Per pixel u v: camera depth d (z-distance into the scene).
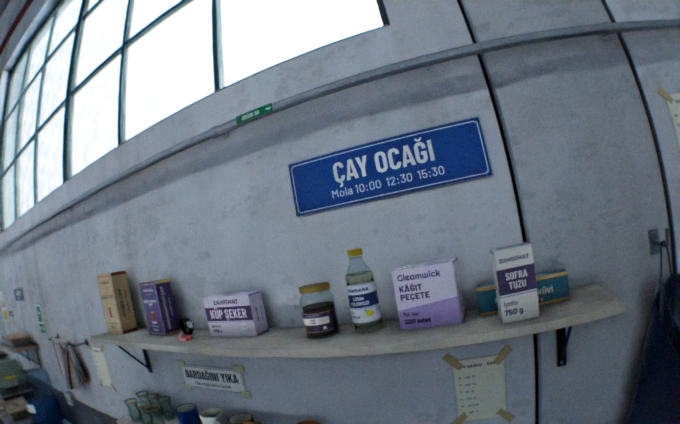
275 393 0.991
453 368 0.809
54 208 1.515
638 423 0.540
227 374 1.052
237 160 1.023
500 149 0.772
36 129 1.952
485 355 0.784
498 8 0.755
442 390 0.819
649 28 0.562
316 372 0.941
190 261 1.096
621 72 0.647
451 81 0.808
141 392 1.249
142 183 1.187
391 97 0.861
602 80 0.670
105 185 1.204
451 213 0.815
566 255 0.718
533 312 0.602
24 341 1.731
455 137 0.805
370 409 0.886
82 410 1.538
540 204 0.741
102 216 1.299
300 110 0.949
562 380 0.710
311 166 0.934
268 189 0.985
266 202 0.987
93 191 1.241
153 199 1.163
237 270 1.027
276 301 0.980
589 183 0.696
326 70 0.921
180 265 1.114
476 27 0.779
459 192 0.808
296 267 0.956
